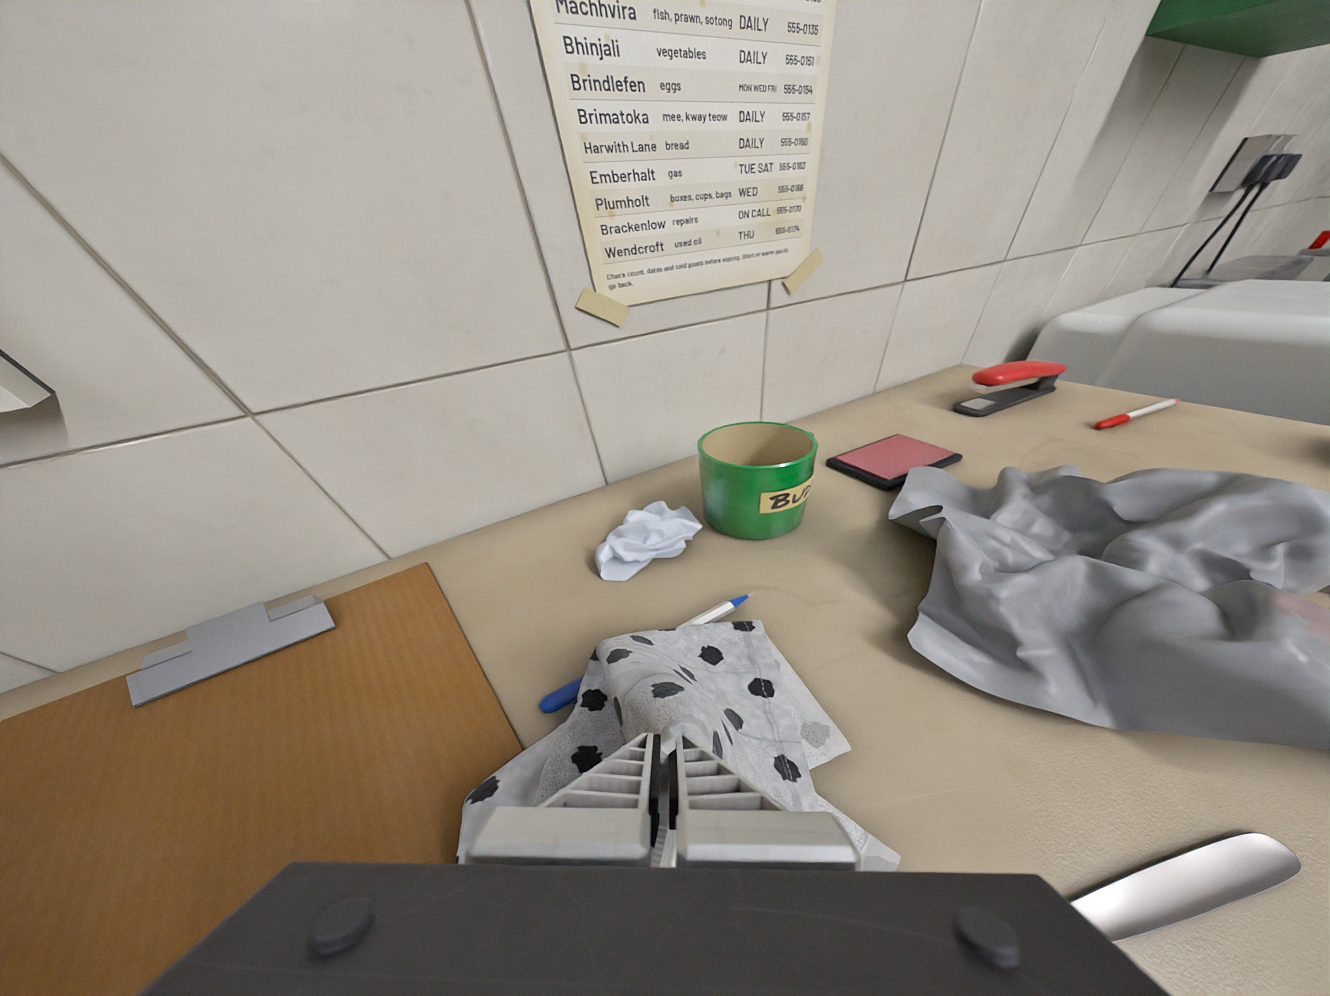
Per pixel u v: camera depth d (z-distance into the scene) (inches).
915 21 12.62
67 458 9.02
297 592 12.86
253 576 12.39
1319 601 9.98
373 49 7.90
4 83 6.35
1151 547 9.45
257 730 9.13
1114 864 6.42
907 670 9.29
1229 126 25.97
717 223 13.09
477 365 12.09
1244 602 7.88
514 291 11.46
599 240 11.68
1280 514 8.88
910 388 22.90
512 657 10.33
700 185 12.17
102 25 6.47
